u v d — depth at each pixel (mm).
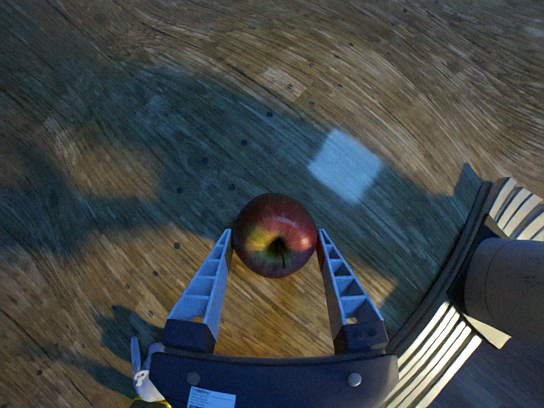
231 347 181
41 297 189
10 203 198
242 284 184
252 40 198
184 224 188
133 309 185
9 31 211
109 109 198
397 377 59
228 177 189
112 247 189
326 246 133
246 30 199
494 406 857
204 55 198
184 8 206
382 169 186
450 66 191
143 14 208
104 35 208
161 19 206
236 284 184
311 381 63
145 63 201
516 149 183
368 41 195
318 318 181
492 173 182
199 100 195
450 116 187
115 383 180
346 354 81
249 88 194
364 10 199
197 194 189
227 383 63
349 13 199
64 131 201
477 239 144
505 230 149
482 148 184
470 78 190
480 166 183
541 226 148
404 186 185
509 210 150
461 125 186
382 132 188
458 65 191
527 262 103
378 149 187
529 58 189
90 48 208
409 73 191
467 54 192
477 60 191
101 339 184
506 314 107
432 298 167
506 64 189
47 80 207
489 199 158
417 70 192
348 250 183
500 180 157
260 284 184
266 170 189
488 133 185
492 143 184
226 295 184
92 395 180
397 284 180
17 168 200
